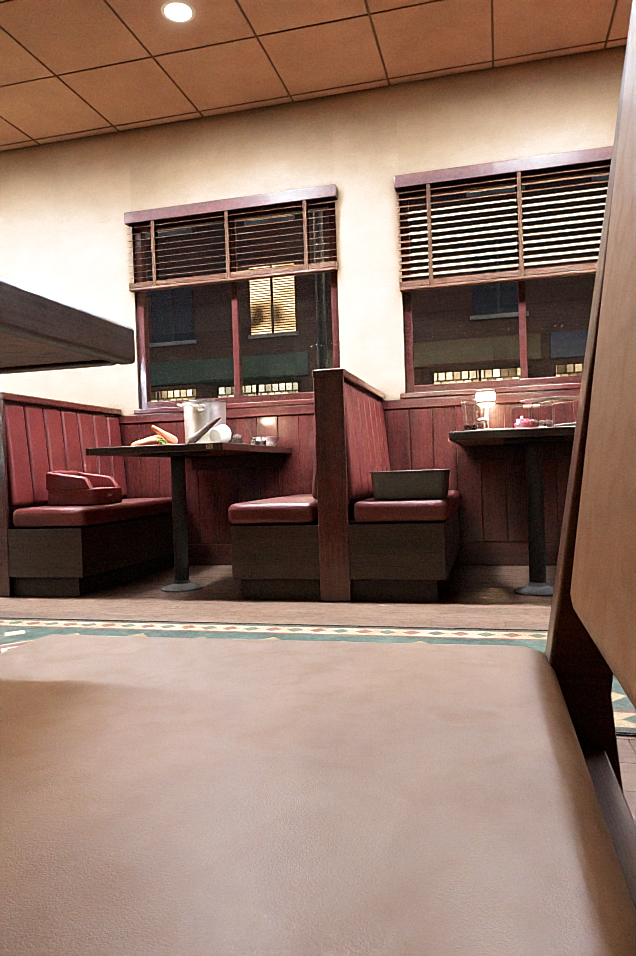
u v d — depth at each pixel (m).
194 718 0.343
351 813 0.243
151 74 3.984
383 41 3.749
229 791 0.263
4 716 0.356
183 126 4.520
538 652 0.453
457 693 0.368
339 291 4.288
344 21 3.571
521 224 3.959
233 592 3.467
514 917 0.184
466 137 4.083
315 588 3.192
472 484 4.108
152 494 4.620
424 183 4.082
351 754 0.294
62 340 0.589
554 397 3.452
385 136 4.200
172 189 4.548
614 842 0.322
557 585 0.444
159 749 0.306
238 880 0.205
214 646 0.486
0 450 3.555
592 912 0.187
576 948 0.172
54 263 4.774
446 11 3.519
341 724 0.329
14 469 3.591
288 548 3.192
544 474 4.008
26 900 0.199
